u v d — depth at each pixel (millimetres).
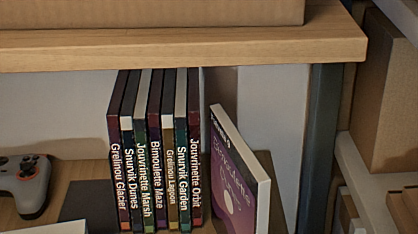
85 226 531
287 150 766
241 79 701
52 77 676
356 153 671
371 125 620
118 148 552
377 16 600
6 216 634
